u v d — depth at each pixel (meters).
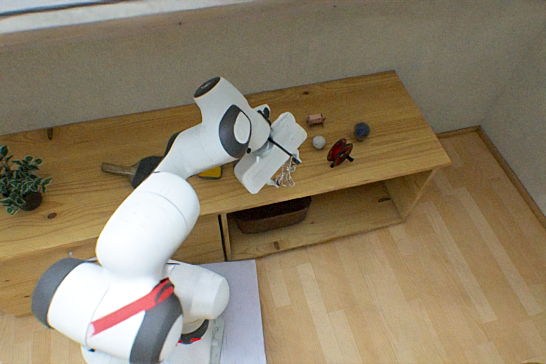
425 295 1.683
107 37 1.212
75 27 0.800
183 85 1.439
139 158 1.367
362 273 1.727
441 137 2.136
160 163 0.826
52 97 1.341
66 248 1.233
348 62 1.553
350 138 1.441
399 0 1.384
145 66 1.337
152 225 0.589
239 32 1.324
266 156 0.973
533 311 1.660
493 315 1.646
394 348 1.566
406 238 1.823
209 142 0.814
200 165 0.858
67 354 1.520
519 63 1.824
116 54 1.274
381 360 1.541
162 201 0.619
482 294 1.693
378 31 1.469
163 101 1.474
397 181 1.753
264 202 1.294
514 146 1.955
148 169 1.327
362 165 1.378
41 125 1.421
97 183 1.308
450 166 2.050
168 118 1.467
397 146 1.427
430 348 1.570
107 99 1.404
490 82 1.881
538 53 1.725
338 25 1.403
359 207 1.812
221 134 0.802
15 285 1.331
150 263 0.580
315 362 1.530
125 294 0.579
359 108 1.522
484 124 2.123
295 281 1.700
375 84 1.594
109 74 1.326
